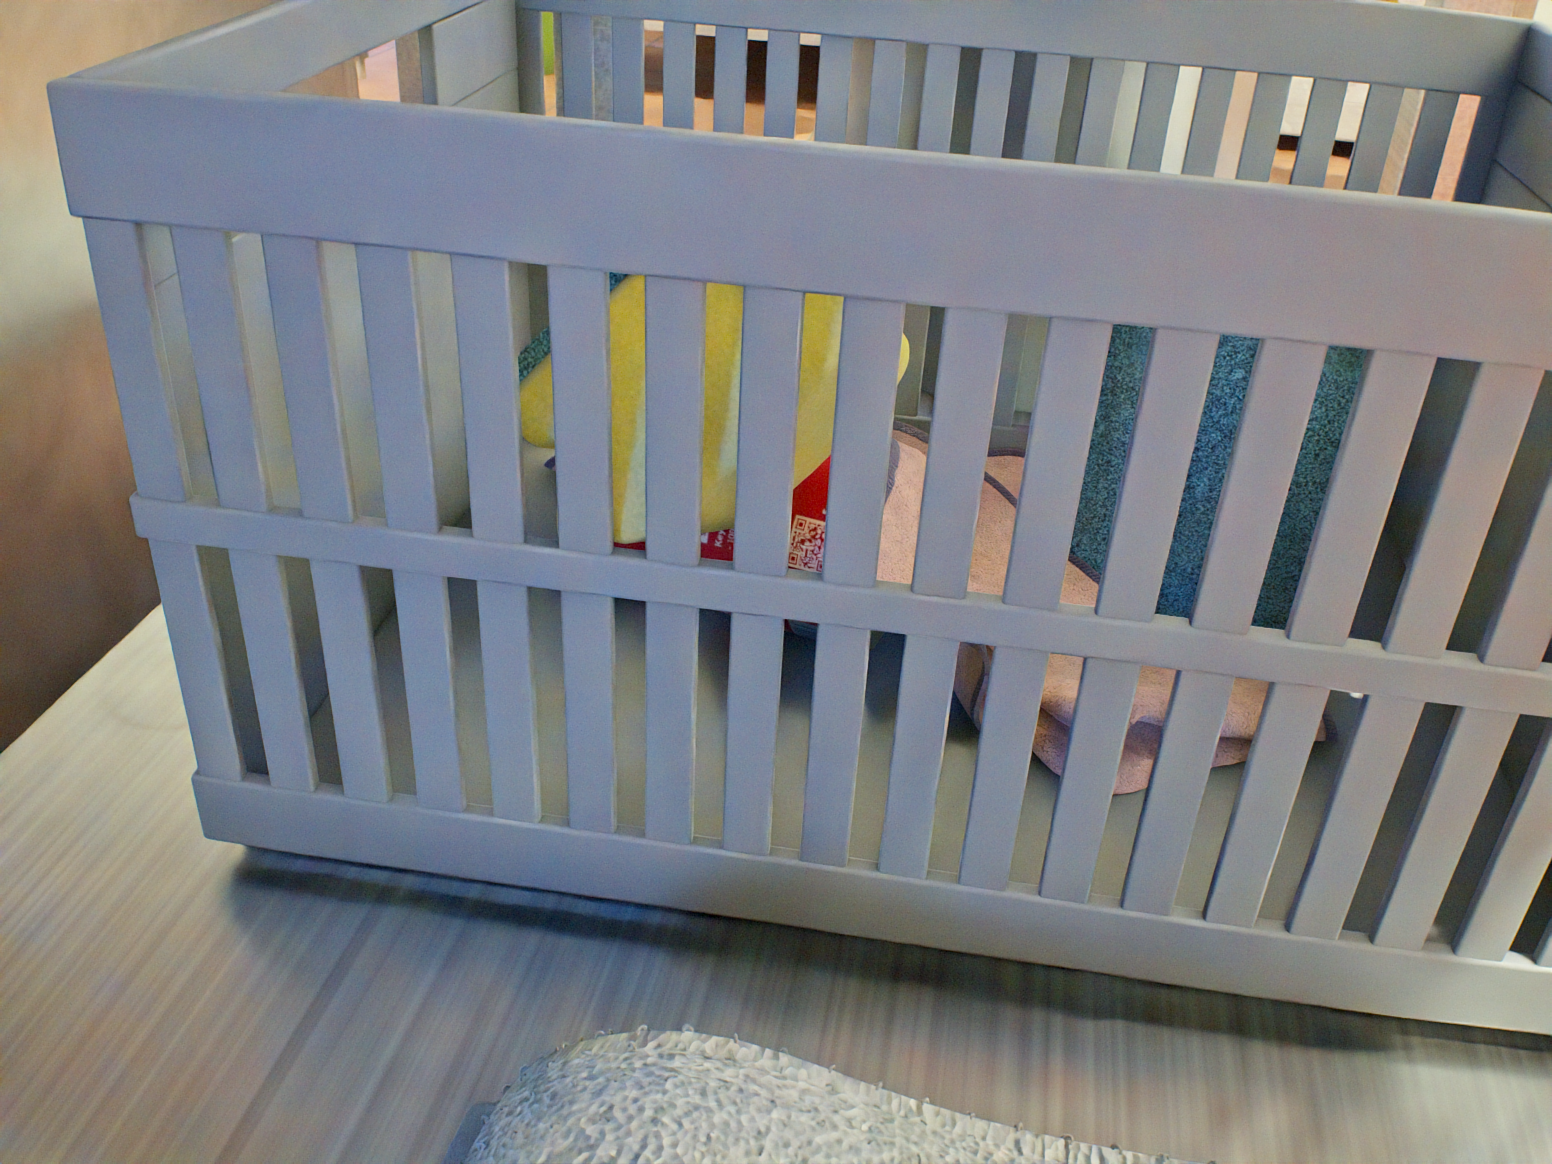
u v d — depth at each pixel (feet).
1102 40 1.703
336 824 1.239
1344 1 1.640
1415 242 0.842
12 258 1.839
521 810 1.201
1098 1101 1.114
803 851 1.178
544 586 1.071
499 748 1.168
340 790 1.230
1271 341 0.891
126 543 2.197
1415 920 1.118
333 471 1.048
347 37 1.323
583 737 1.148
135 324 1.007
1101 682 1.044
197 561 1.113
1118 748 1.074
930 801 1.129
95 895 1.241
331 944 1.210
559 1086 0.876
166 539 1.102
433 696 1.149
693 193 0.892
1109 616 1.014
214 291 0.984
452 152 0.902
